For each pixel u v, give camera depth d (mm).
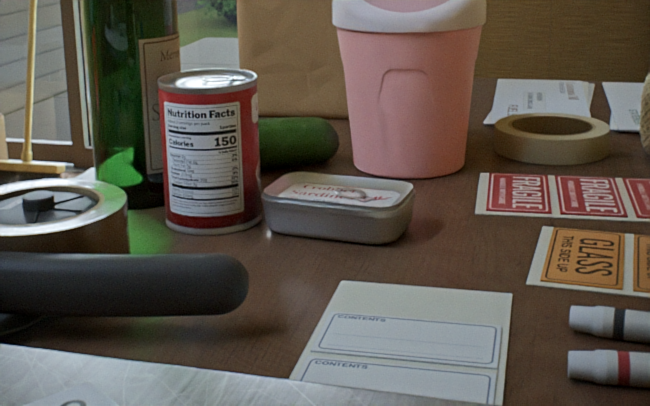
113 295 512
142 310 515
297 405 374
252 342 522
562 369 486
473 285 592
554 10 2825
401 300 569
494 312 550
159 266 513
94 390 348
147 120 731
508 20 2868
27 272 517
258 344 520
